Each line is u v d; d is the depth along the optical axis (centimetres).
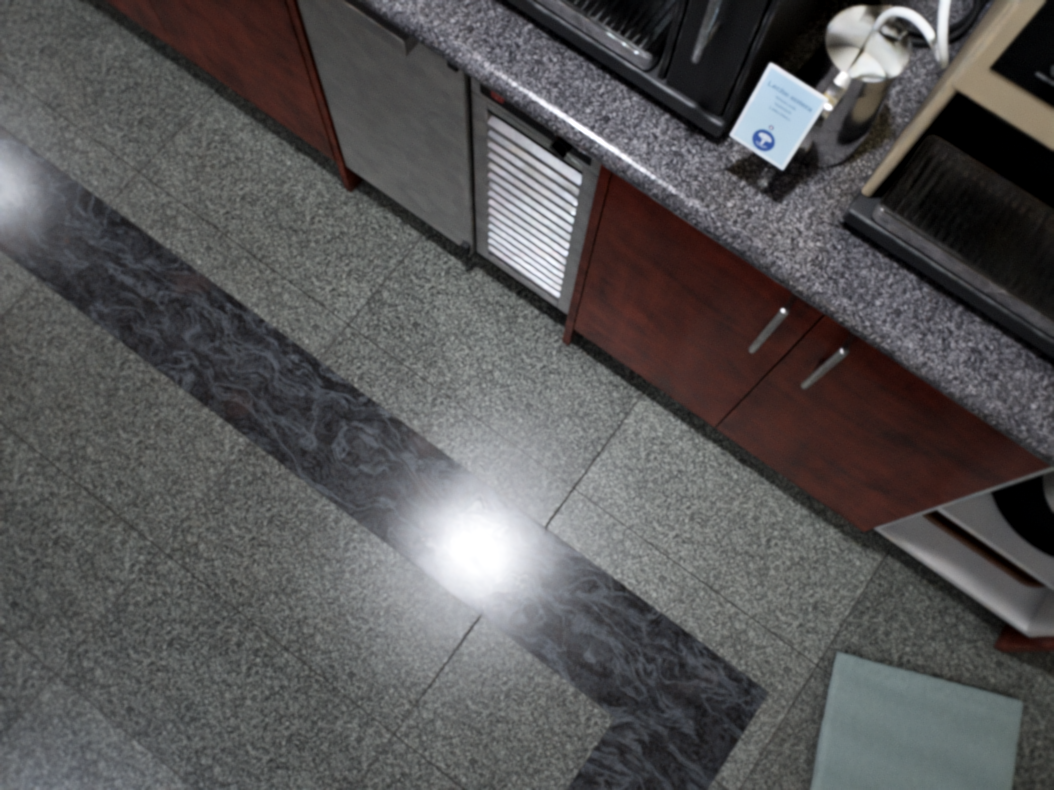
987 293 113.6
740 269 134.6
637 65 120.0
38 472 199.8
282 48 173.3
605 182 138.9
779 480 204.4
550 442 205.0
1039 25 79.4
